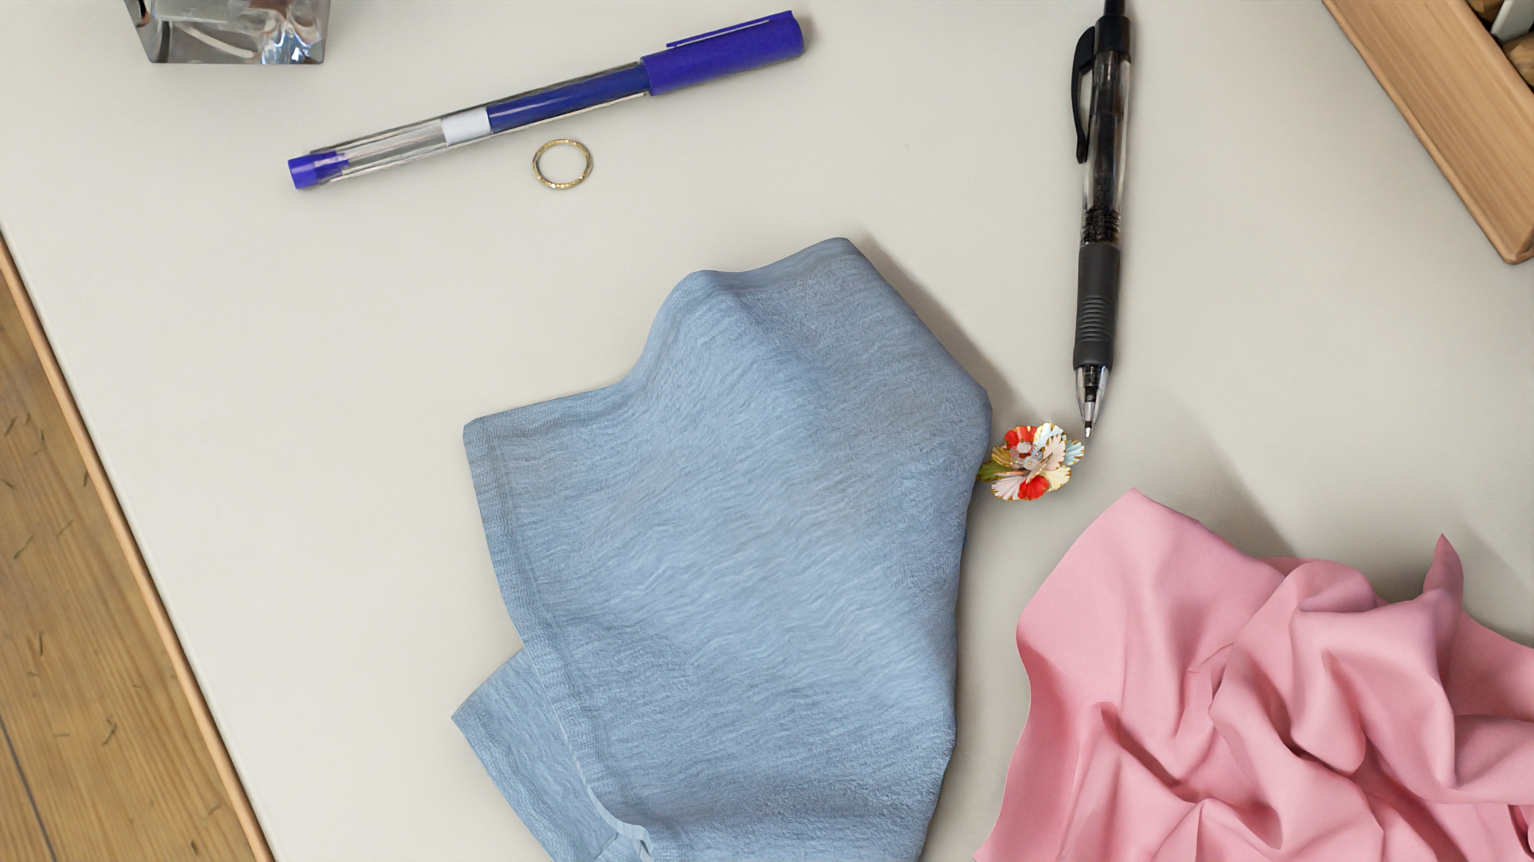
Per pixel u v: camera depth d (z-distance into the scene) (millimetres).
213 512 546
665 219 587
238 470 552
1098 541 506
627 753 501
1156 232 587
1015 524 547
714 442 527
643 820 477
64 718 1483
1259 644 500
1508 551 545
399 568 540
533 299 576
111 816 1452
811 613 515
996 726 522
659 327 543
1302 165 598
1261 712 480
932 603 514
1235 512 549
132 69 608
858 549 509
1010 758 519
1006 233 586
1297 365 569
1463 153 581
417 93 606
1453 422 561
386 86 607
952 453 525
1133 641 510
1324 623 470
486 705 509
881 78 610
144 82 606
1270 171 597
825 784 496
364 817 510
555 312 574
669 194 591
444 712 523
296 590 537
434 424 558
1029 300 577
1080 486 552
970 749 520
